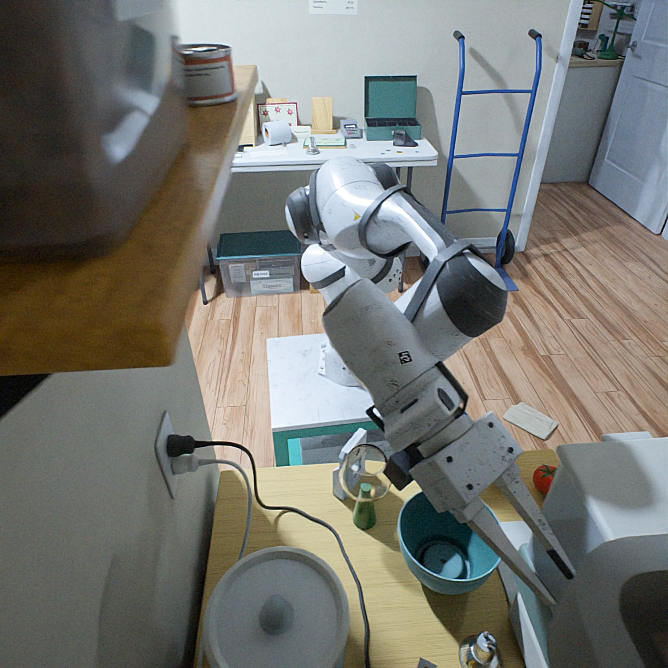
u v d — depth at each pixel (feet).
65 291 0.541
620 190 11.425
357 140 7.533
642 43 10.503
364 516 2.851
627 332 7.563
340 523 2.937
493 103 8.163
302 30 7.360
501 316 1.829
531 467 3.255
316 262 3.956
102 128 0.566
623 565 0.926
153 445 2.161
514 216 9.384
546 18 7.502
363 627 2.468
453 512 1.618
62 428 1.383
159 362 0.515
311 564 2.337
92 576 1.518
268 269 8.728
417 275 9.057
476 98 8.098
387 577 2.671
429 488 1.662
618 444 1.899
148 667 1.959
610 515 1.651
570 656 0.887
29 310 0.511
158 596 2.124
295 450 5.101
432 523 2.809
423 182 8.863
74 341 0.492
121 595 1.731
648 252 9.702
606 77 11.548
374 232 2.272
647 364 6.943
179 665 2.378
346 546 2.819
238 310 8.171
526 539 2.821
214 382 6.729
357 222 2.289
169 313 0.515
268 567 2.337
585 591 0.887
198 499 2.934
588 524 1.723
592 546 1.705
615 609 0.862
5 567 1.101
